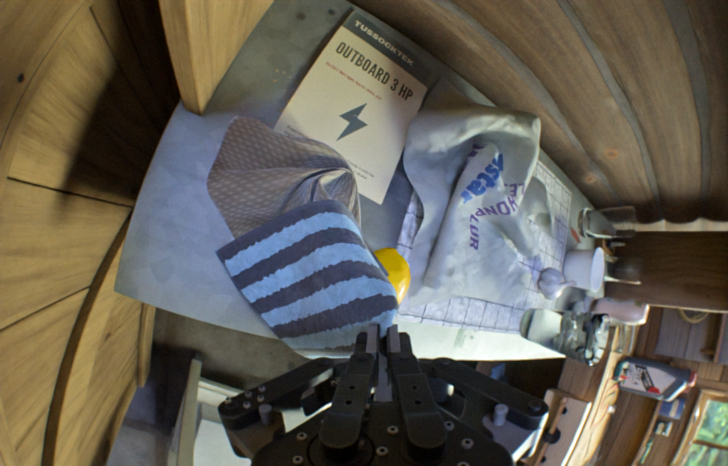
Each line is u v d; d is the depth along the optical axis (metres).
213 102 0.236
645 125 0.344
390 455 0.070
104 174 0.293
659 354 0.873
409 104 0.344
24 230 0.133
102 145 0.263
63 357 0.208
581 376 0.779
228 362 0.947
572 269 0.530
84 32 0.136
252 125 0.238
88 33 0.143
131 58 0.250
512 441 0.075
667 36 0.185
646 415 0.801
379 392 1.279
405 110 0.341
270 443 0.072
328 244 0.210
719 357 0.557
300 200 0.263
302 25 0.278
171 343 0.842
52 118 0.143
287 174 0.230
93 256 0.304
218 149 0.240
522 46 0.321
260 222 0.250
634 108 0.329
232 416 0.080
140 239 0.203
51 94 0.129
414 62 0.351
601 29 0.236
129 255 0.196
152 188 0.209
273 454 0.066
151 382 0.781
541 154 0.509
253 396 0.093
